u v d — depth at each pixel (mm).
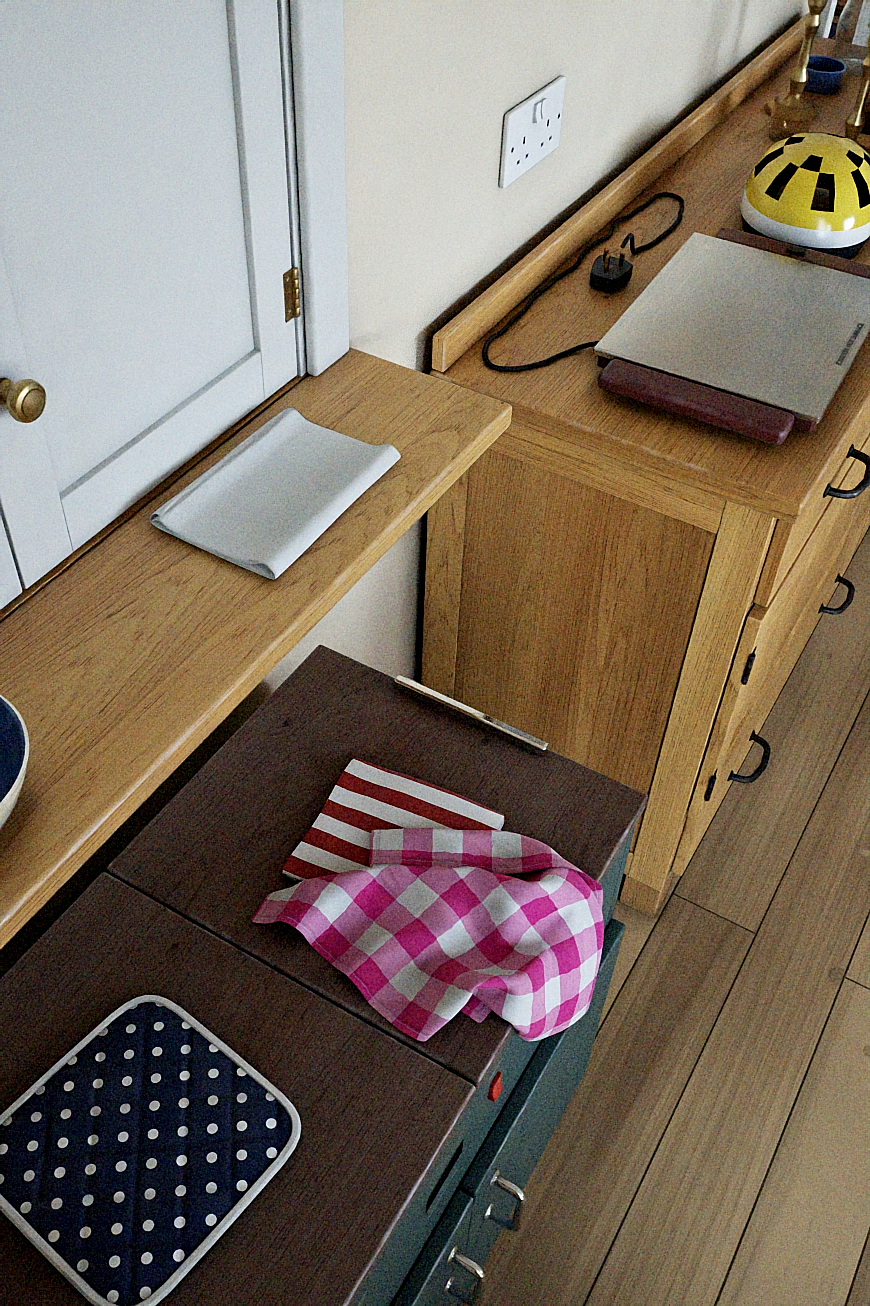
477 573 1604
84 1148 922
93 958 1047
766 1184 1600
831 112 2002
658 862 1778
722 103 1929
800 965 1832
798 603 1732
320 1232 896
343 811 1156
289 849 1134
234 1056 980
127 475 1028
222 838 1140
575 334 1482
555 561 1516
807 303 1484
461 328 1404
